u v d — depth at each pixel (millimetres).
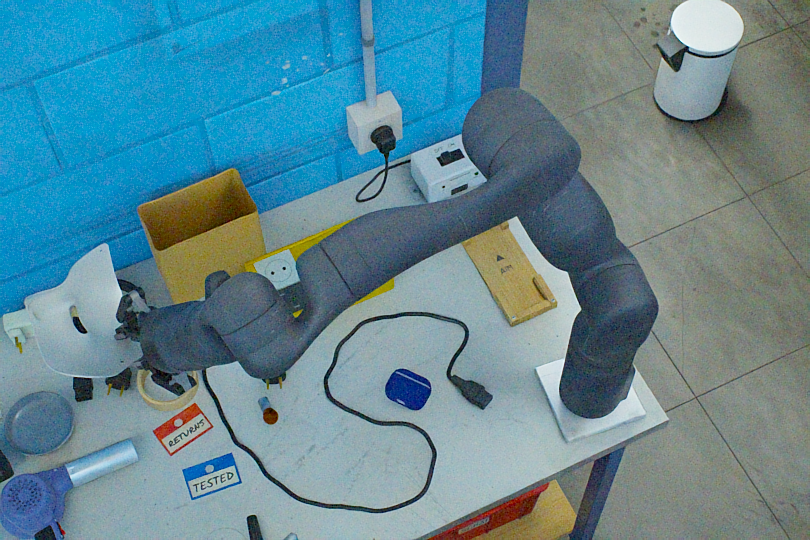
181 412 1861
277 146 1918
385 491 1798
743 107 3202
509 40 1985
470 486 1801
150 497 1797
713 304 2913
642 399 1867
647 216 3037
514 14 1936
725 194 3067
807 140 3147
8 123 1619
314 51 1779
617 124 3178
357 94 1903
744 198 3062
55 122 1658
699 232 3013
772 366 2831
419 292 1963
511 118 1219
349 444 1835
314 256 1207
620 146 3143
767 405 2783
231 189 1922
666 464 2715
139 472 1817
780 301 2916
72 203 1809
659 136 3158
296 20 1710
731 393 2799
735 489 2685
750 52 3294
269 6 1664
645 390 1875
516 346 1914
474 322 1935
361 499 1793
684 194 3069
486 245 1999
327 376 1885
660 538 2632
